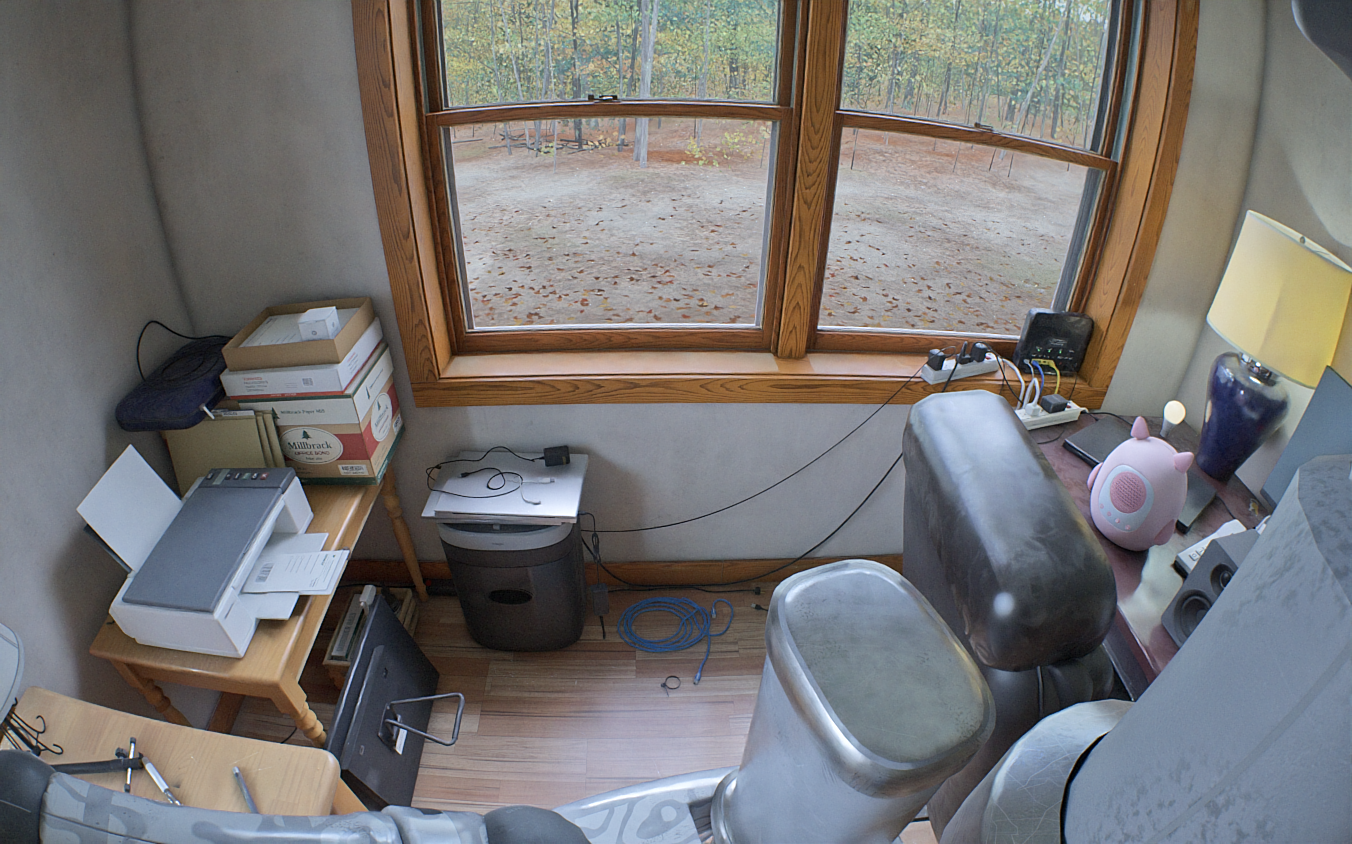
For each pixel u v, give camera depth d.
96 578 1.054
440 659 1.773
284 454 1.359
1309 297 0.856
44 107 0.731
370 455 1.379
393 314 1.452
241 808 0.681
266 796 0.703
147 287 1.220
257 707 1.576
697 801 0.591
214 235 1.282
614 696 1.696
